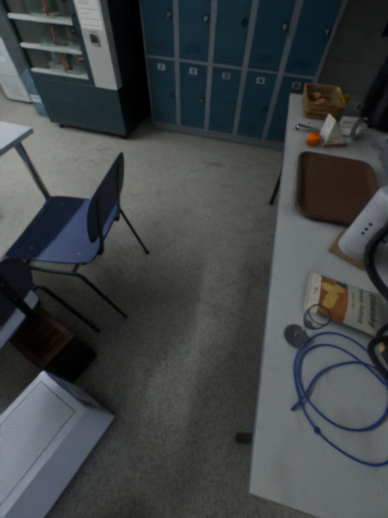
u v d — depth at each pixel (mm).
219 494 959
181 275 1560
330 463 438
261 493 411
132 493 952
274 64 1972
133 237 1735
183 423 1093
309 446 452
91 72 2058
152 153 2390
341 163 1001
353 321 574
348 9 1938
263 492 412
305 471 430
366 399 502
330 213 815
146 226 1804
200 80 2195
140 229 1784
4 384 1158
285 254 722
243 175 2228
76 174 2145
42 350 958
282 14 1742
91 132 2587
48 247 1091
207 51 2019
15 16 1888
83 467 992
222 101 2282
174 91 2322
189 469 1001
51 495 853
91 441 960
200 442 1055
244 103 2247
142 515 917
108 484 965
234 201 2008
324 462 439
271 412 482
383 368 155
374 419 481
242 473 999
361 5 1905
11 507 643
